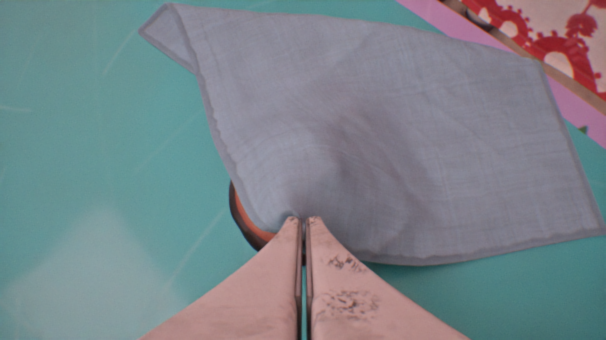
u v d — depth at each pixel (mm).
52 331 186
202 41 248
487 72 234
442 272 191
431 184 204
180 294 192
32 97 250
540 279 186
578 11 206
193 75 250
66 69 259
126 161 226
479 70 234
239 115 207
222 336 71
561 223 196
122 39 267
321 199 145
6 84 257
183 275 196
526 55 390
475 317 181
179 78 250
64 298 193
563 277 186
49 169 226
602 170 209
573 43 221
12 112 246
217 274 196
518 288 185
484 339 176
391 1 270
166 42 262
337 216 151
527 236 194
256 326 74
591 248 191
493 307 182
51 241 207
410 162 204
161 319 187
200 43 248
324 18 249
